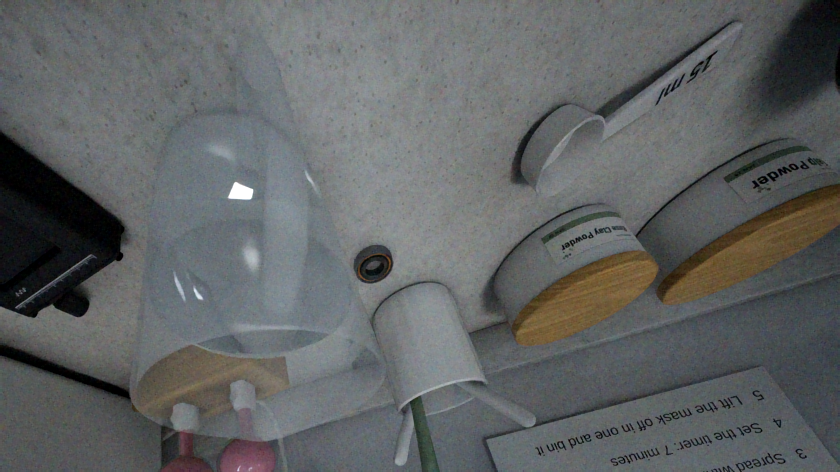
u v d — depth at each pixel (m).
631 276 0.221
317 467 0.379
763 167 0.208
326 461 0.379
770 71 0.168
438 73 0.135
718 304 0.327
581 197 0.219
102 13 0.100
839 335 0.312
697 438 0.306
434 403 0.311
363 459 0.371
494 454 0.338
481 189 0.194
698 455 0.301
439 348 0.241
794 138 0.215
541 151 0.161
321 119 0.141
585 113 0.150
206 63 0.116
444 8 0.117
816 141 0.222
